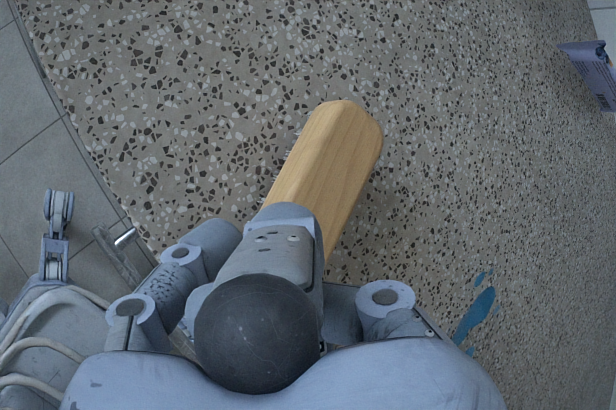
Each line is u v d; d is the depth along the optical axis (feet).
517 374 1.285
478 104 0.972
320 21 0.719
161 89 0.594
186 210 0.638
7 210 2.759
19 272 2.851
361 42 0.770
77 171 3.064
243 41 0.651
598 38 1.444
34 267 2.924
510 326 1.189
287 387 0.169
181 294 0.451
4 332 2.064
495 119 1.016
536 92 1.127
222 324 0.178
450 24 0.896
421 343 0.169
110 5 0.530
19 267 2.849
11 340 2.039
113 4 0.532
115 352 0.179
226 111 0.653
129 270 0.906
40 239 2.940
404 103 0.842
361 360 0.165
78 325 2.349
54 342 2.035
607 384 2.264
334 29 0.736
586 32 1.358
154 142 0.599
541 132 1.159
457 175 0.952
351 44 0.759
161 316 0.416
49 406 2.102
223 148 0.658
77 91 0.526
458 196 0.962
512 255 1.131
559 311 1.405
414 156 0.871
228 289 0.191
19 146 2.765
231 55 0.644
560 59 1.216
